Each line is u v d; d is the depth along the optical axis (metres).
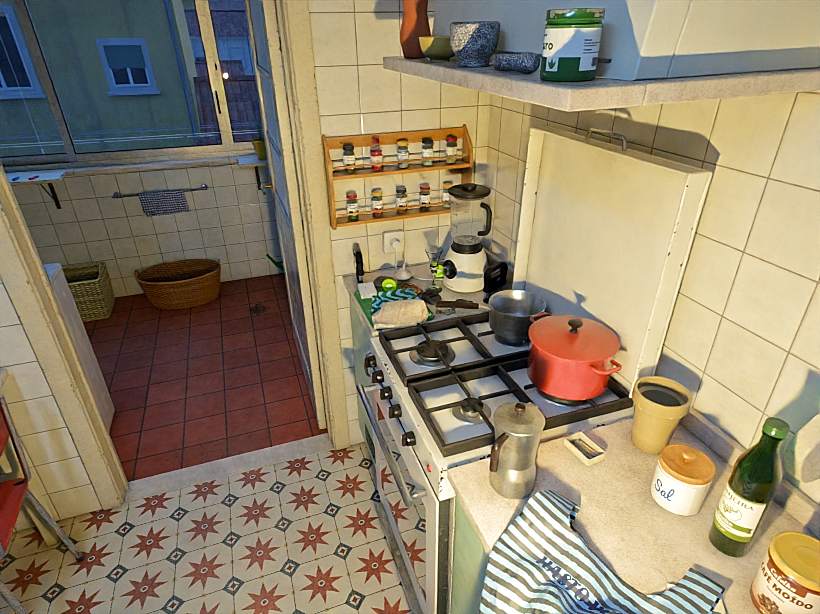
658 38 0.729
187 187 3.679
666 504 1.038
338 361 2.211
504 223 1.972
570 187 1.439
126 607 1.806
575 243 1.456
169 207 3.630
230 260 4.019
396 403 1.449
